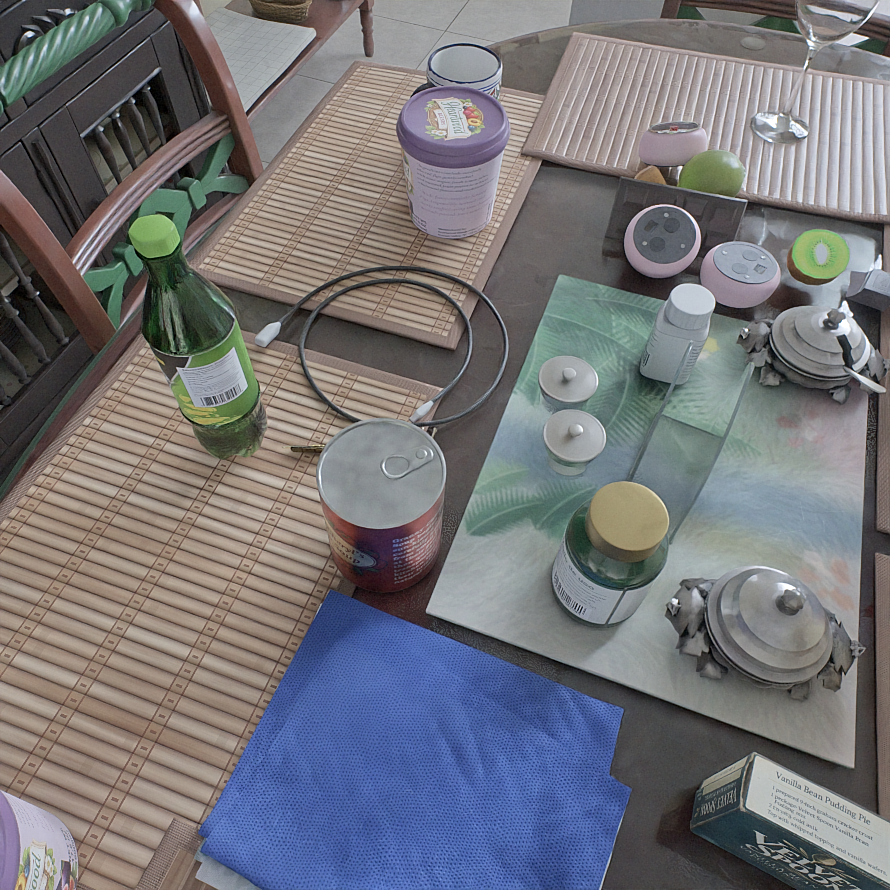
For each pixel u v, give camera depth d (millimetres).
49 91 1218
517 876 443
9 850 362
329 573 559
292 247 768
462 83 780
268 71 1941
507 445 623
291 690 502
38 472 607
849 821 392
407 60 2409
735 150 873
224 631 532
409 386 664
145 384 661
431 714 495
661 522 449
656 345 629
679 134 794
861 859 382
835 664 494
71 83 1251
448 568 558
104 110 1336
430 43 2470
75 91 1264
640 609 541
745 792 398
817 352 625
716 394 657
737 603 487
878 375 642
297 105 2254
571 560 477
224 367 512
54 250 842
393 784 470
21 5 1126
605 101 929
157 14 1386
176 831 456
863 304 730
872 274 734
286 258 758
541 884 441
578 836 455
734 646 486
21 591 548
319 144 870
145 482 603
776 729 495
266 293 729
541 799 467
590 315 711
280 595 548
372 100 925
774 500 596
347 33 2499
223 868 438
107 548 568
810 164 858
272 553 567
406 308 720
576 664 517
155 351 495
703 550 569
